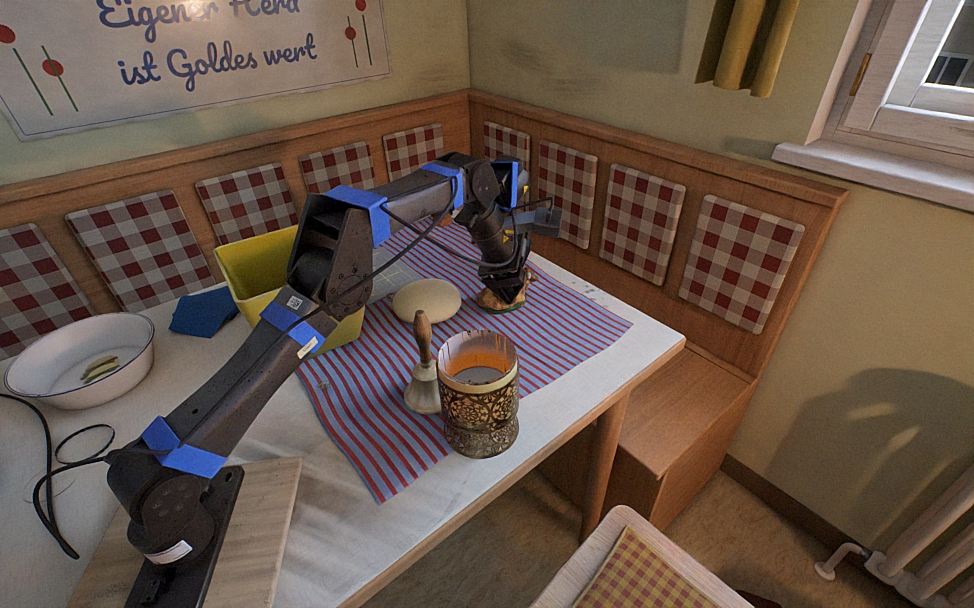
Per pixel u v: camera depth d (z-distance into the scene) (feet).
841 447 3.672
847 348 3.335
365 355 2.585
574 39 4.042
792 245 3.142
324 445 2.118
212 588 1.607
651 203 3.867
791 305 3.418
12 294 3.418
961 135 2.567
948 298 2.777
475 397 1.815
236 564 1.669
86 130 3.419
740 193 3.339
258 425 2.216
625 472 3.620
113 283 3.796
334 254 1.641
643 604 2.345
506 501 4.529
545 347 2.606
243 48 3.806
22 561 1.733
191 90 3.711
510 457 2.048
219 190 3.989
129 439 2.166
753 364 3.823
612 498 3.923
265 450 2.102
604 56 3.885
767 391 3.981
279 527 1.775
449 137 5.335
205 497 1.844
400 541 1.764
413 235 3.675
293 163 4.352
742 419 4.304
